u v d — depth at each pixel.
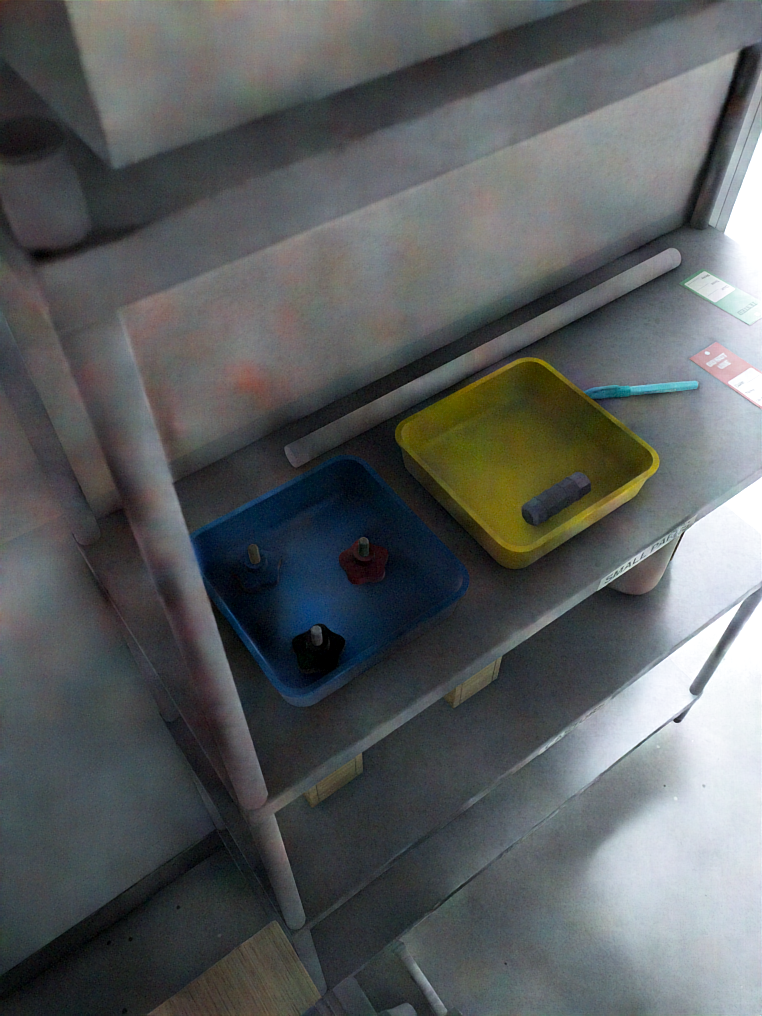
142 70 0.293
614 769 1.803
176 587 0.442
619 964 1.580
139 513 0.392
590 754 1.678
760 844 1.710
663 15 0.385
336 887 1.077
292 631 0.806
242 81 0.317
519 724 1.208
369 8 0.329
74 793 1.233
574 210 1.038
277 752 0.738
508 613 0.821
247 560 0.827
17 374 0.693
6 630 0.923
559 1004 1.542
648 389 0.993
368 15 0.331
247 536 0.862
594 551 0.865
